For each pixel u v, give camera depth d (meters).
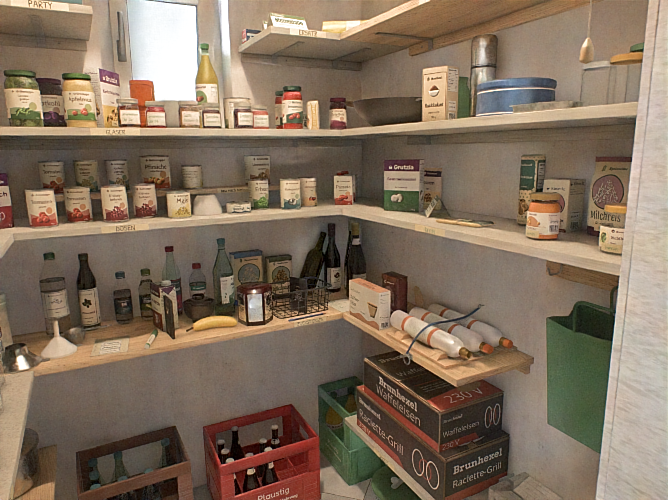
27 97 1.347
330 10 2.012
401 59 1.867
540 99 1.167
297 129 1.656
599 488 0.824
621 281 0.752
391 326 1.715
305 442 1.923
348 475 2.080
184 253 1.906
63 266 1.718
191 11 1.825
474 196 1.599
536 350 1.440
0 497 0.884
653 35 0.674
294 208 1.753
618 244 0.939
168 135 1.468
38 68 1.586
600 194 1.130
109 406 1.873
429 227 1.345
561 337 1.164
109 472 1.917
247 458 1.820
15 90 1.332
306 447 1.930
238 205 1.652
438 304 1.732
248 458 1.822
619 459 0.786
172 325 1.612
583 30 1.206
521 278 1.461
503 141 1.440
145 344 1.549
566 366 1.166
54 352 1.489
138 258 1.830
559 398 1.215
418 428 1.530
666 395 0.710
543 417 1.443
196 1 1.801
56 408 1.787
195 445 2.065
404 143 1.906
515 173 1.440
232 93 1.886
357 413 1.884
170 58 1.844
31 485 1.556
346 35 1.628
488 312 1.599
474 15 1.388
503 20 1.393
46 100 1.484
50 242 1.687
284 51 1.826
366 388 1.804
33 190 1.379
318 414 2.331
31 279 1.679
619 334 0.764
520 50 1.378
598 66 1.073
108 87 1.542
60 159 1.658
